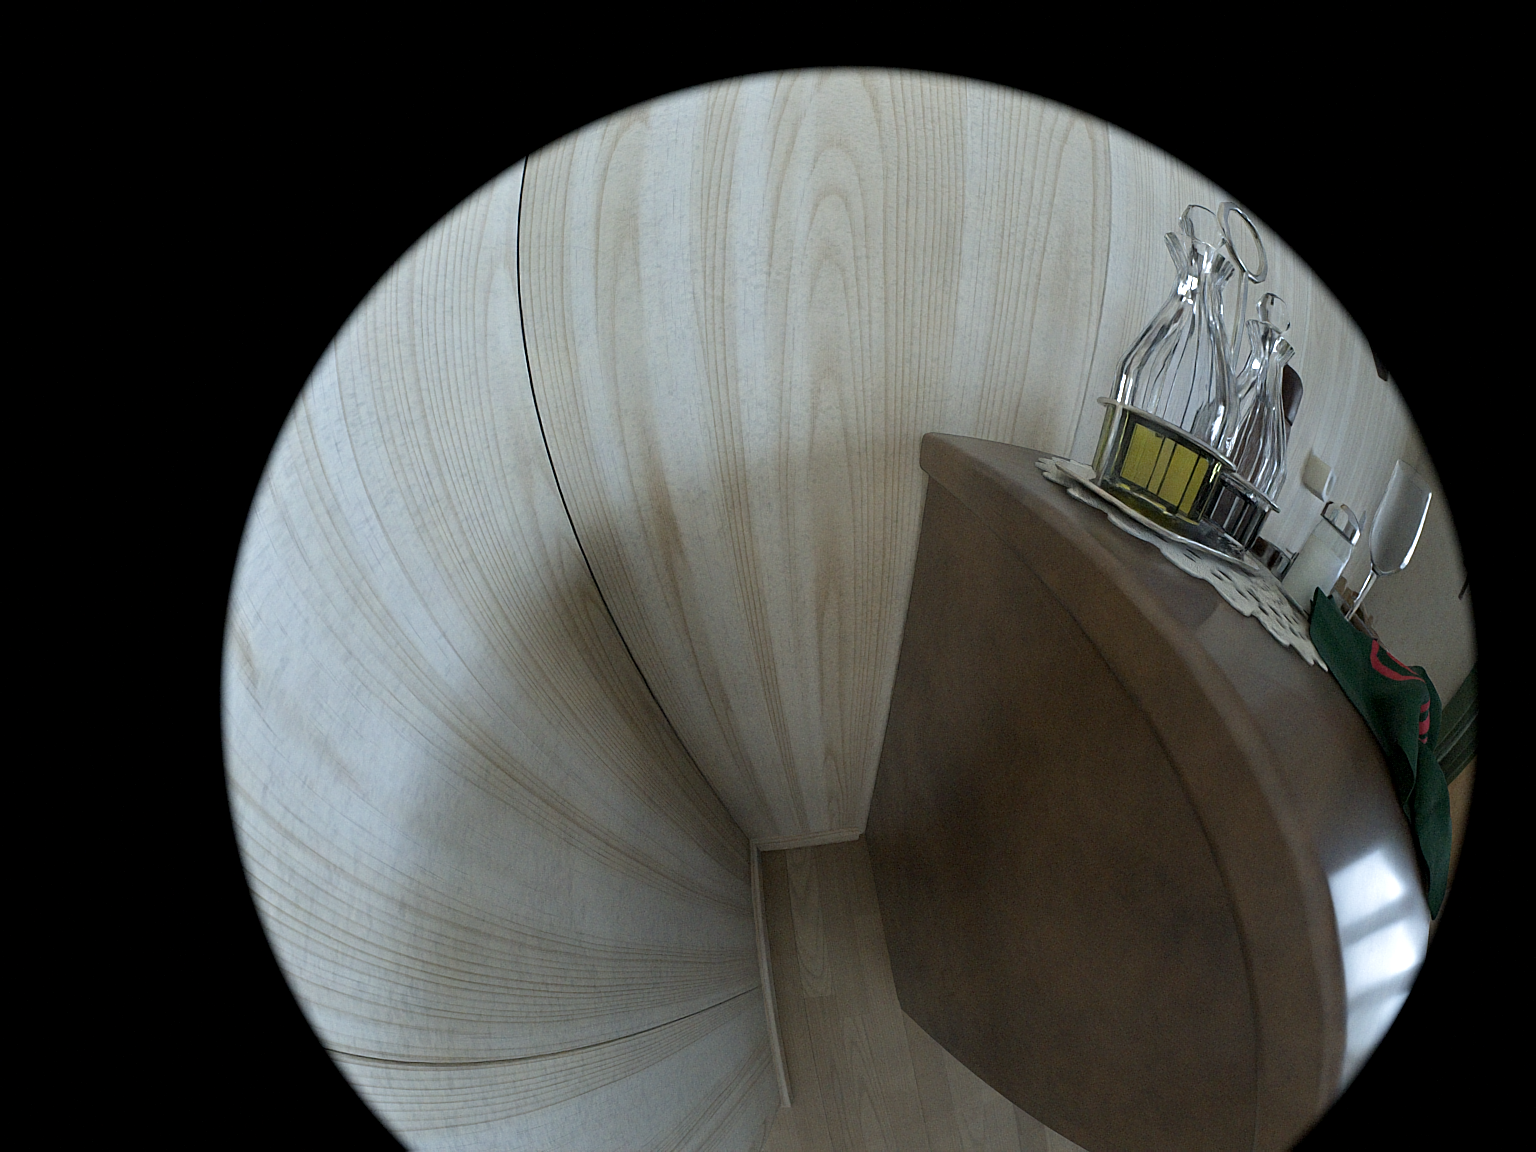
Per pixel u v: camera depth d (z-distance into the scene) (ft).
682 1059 0.652
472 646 0.361
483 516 0.344
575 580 0.689
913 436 0.665
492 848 0.351
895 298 0.401
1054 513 0.321
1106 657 0.285
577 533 0.668
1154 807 0.254
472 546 0.333
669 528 0.739
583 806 0.660
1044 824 0.448
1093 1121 0.178
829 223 0.245
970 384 0.565
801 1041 1.731
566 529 0.624
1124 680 0.264
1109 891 0.305
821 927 2.305
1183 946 0.183
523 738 0.489
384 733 0.175
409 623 0.220
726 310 0.379
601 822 0.724
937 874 0.947
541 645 0.563
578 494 0.594
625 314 0.317
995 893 0.597
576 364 0.360
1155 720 0.228
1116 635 0.265
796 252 0.297
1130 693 0.259
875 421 0.629
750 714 1.356
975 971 0.673
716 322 0.395
